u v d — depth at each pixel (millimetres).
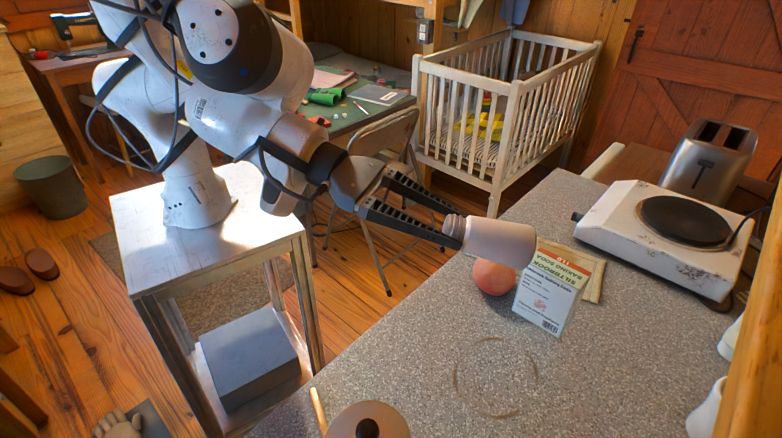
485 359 638
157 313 887
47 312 1822
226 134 502
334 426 454
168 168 919
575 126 2521
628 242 781
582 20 2347
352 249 2178
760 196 1141
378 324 691
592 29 2332
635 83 2137
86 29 2630
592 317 706
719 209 853
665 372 623
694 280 728
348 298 1903
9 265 2059
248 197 1114
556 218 934
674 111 2064
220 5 401
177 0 420
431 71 1959
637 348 657
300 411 569
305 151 497
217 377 1306
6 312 1819
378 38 3468
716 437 125
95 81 814
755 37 1763
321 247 2189
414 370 622
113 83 803
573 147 2713
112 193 2586
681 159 1056
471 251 487
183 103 827
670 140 2149
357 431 421
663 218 798
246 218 1038
